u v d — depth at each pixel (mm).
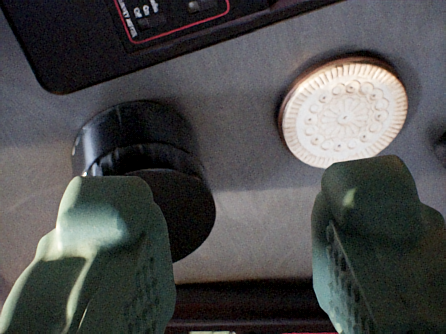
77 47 357
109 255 153
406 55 431
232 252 492
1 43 383
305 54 418
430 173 484
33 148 421
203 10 360
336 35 415
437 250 150
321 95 424
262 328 491
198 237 410
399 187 153
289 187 470
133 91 412
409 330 133
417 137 466
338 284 156
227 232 482
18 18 344
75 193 158
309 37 413
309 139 440
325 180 160
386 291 140
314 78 417
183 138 407
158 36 364
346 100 429
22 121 411
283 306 501
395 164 157
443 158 461
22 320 144
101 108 415
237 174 457
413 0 411
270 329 493
